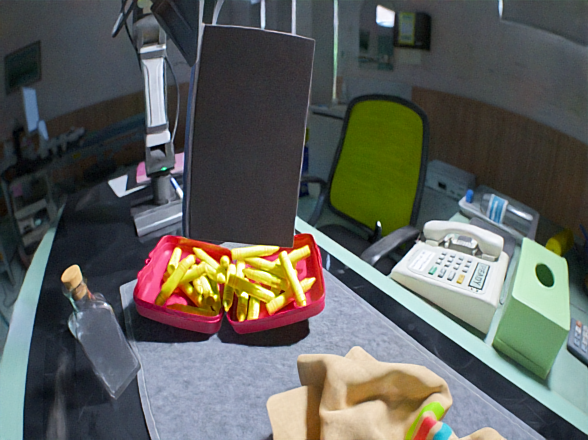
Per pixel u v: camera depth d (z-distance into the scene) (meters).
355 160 1.219
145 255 0.514
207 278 0.418
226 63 0.283
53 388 0.235
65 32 2.339
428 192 1.736
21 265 1.636
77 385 0.253
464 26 1.489
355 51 2.362
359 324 0.378
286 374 0.312
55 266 0.455
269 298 0.380
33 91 1.418
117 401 0.254
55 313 0.346
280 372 0.315
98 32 2.707
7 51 1.709
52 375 0.250
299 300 0.360
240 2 3.699
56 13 2.119
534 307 0.282
